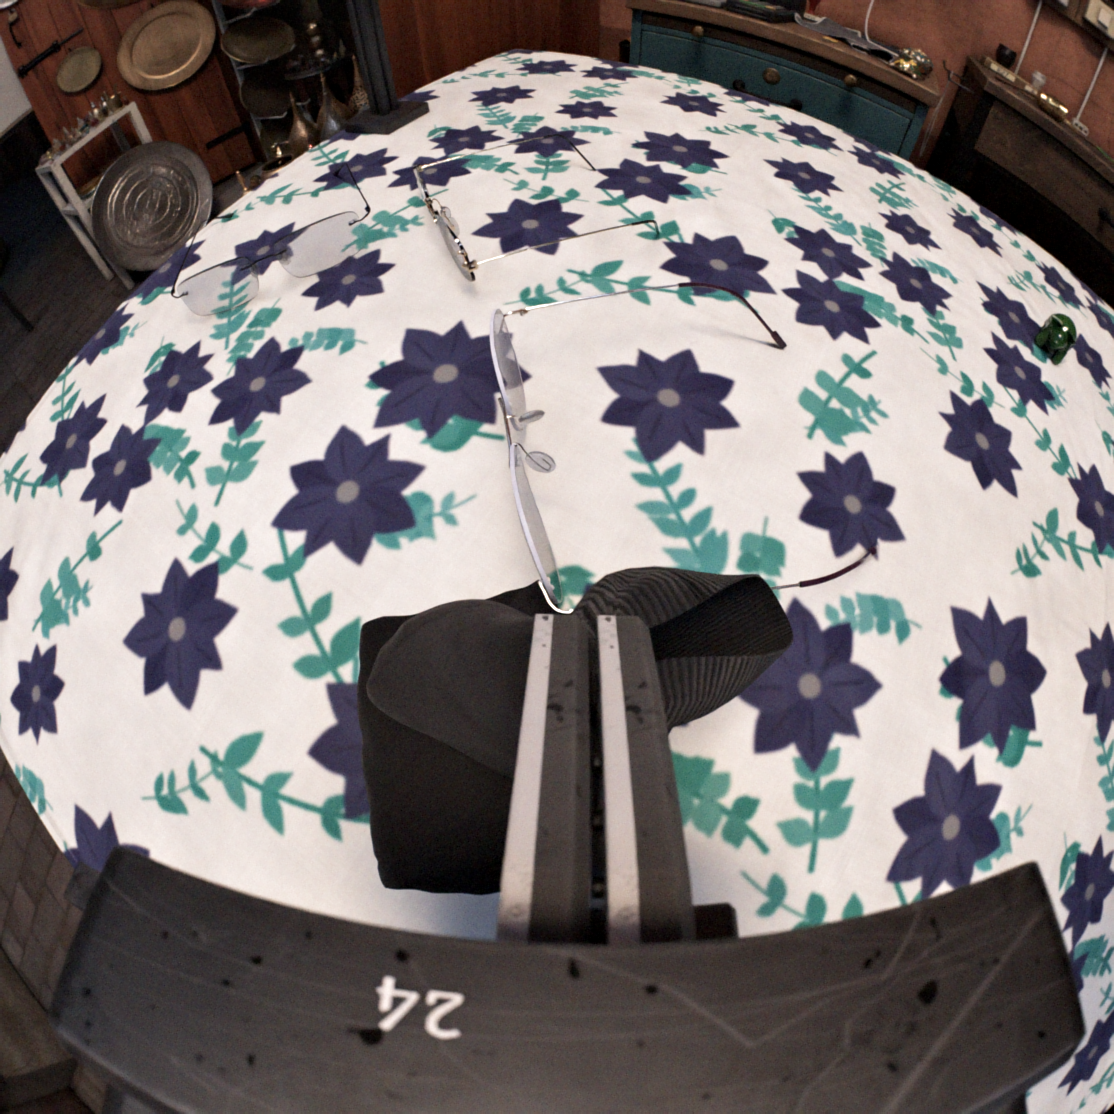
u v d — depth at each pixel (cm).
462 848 16.6
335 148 36.5
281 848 16.9
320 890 16.3
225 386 25.4
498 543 21.4
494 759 14.8
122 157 105.1
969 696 18.2
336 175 34.1
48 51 58.3
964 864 15.4
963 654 18.9
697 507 21.8
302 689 19.3
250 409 24.6
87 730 18.3
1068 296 30.2
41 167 86.7
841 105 52.0
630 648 8.4
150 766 17.9
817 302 26.8
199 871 16.2
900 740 17.8
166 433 24.4
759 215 30.3
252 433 24.0
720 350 25.1
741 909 15.8
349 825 17.3
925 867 15.6
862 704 18.5
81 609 20.6
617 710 7.1
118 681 19.3
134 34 81.3
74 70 75.6
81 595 20.9
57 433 25.4
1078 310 29.5
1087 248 56.7
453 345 25.5
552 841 5.2
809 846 16.5
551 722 6.9
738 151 34.4
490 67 44.1
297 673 19.5
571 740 6.6
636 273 27.5
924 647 19.2
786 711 18.6
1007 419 23.8
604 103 38.2
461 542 21.5
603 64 44.0
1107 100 26.7
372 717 17.8
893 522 21.4
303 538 21.7
